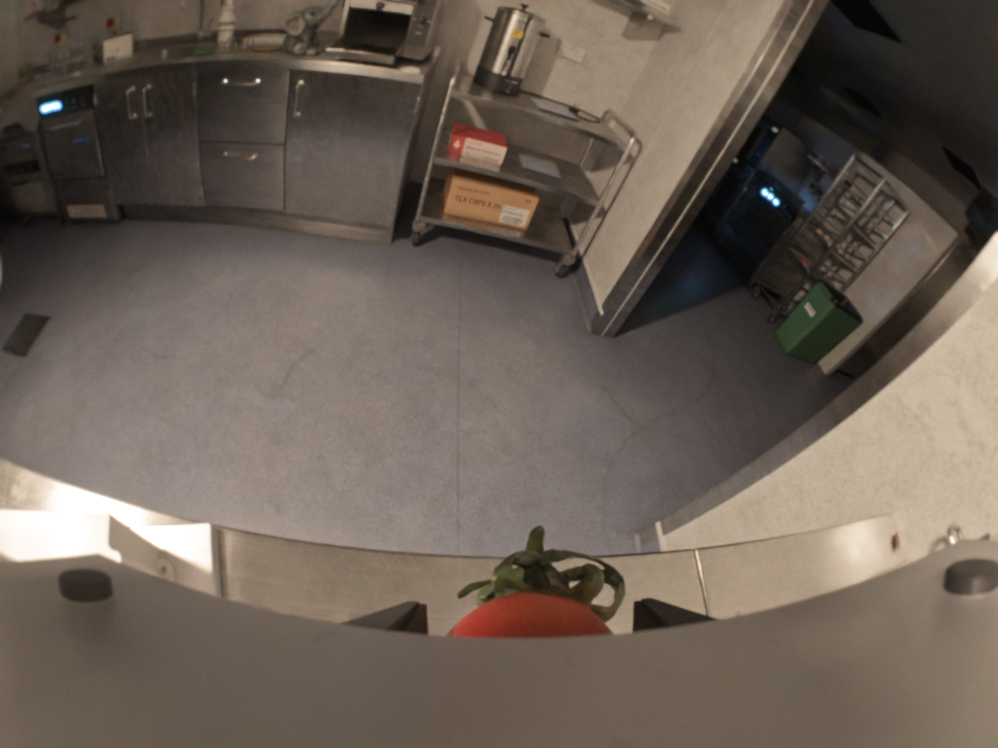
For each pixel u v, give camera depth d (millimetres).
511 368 1681
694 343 2284
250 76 1071
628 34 1439
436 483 1281
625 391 1821
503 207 1893
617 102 1817
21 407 790
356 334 1534
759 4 813
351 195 1611
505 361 1694
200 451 1055
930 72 1064
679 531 1179
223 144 1279
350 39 1174
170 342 1219
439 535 1181
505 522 1274
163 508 907
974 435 382
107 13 774
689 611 72
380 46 1201
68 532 127
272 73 1088
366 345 1518
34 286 1042
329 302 1588
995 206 1539
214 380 1210
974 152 1350
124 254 1355
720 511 1029
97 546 133
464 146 1634
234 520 984
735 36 972
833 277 2782
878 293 2321
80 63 892
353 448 1258
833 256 2770
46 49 685
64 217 1249
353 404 1352
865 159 2273
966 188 2081
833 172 2540
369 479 1215
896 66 1415
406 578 274
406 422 1379
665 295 2514
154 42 1070
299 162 1437
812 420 779
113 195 1280
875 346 2563
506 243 2258
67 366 970
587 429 1614
